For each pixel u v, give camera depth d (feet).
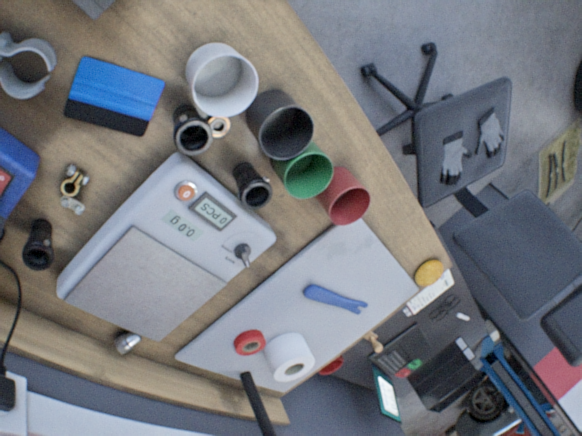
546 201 9.560
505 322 6.328
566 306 3.603
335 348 3.058
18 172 1.170
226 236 1.745
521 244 4.251
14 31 1.008
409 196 2.340
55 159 1.364
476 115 4.255
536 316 6.041
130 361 2.160
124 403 1.954
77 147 1.380
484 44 5.544
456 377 5.381
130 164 1.524
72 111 1.275
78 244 1.636
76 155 1.397
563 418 5.338
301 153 1.613
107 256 1.516
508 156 7.605
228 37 1.371
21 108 1.183
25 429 1.154
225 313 2.327
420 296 4.258
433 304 4.546
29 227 1.474
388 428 5.341
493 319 6.475
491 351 16.113
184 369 2.528
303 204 2.039
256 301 2.301
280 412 3.176
